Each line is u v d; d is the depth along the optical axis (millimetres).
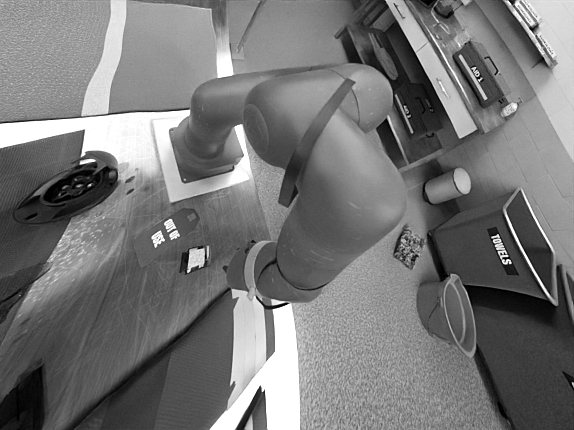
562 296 1209
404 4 1990
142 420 286
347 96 226
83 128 382
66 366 288
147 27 571
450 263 1506
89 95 409
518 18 1645
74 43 442
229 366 326
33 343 286
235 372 326
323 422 891
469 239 1445
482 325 1309
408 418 1052
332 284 1161
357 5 3296
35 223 302
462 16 2244
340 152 164
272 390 351
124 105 437
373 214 145
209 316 337
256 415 328
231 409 327
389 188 158
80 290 307
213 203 454
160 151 431
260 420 327
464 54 1721
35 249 307
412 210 1873
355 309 1136
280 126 178
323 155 161
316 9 2742
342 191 148
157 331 319
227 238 426
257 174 1361
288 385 362
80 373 290
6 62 385
